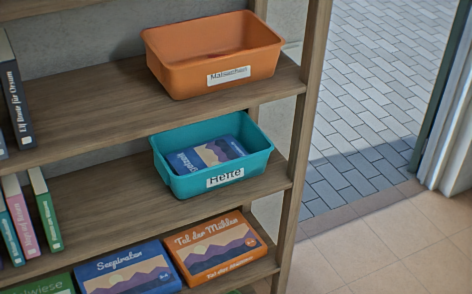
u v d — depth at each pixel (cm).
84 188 146.9
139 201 144.0
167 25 131.2
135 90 127.1
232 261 171.2
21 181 147.7
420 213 268.8
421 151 280.1
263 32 134.4
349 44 398.5
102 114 119.5
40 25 124.3
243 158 143.5
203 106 123.1
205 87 125.0
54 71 133.0
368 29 418.3
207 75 122.7
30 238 124.1
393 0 462.6
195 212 141.7
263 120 178.3
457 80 243.0
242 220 184.7
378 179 287.0
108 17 131.2
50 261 127.6
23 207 117.9
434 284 235.6
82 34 130.6
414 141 313.1
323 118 326.8
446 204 274.2
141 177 151.1
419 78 366.4
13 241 120.6
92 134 114.1
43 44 127.4
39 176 121.8
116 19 132.5
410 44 402.9
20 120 104.9
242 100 125.5
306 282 234.8
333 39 403.3
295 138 143.4
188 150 155.0
